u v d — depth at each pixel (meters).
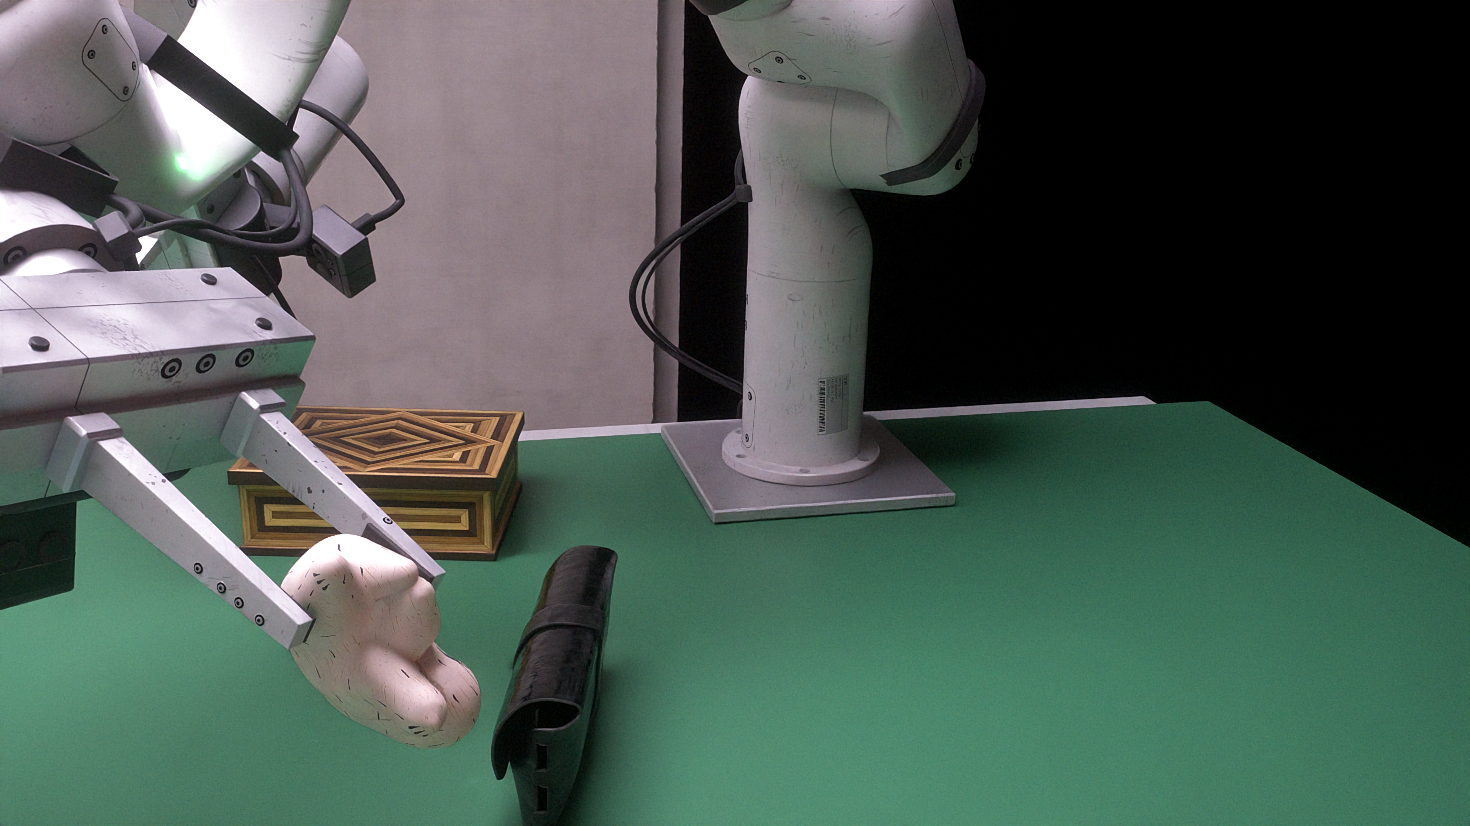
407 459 0.939
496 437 0.985
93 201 0.526
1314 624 0.885
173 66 0.582
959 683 0.801
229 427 0.509
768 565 0.943
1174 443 1.202
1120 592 0.920
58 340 0.445
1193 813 0.687
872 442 1.119
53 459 0.445
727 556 0.954
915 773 0.713
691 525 1.002
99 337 0.458
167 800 0.671
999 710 0.774
